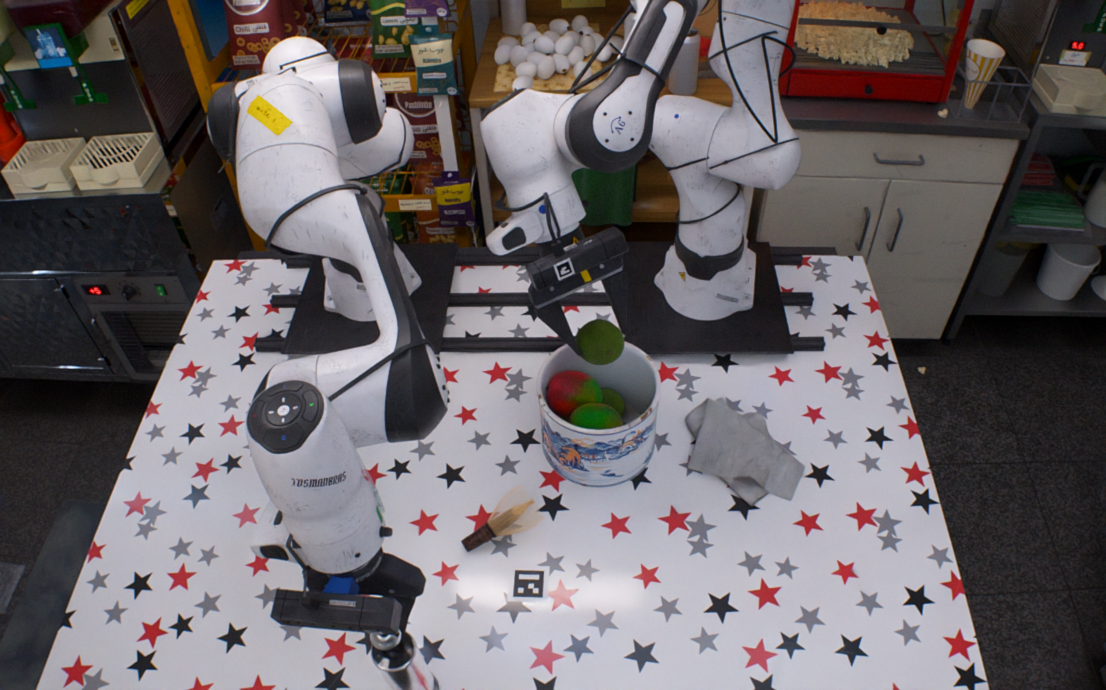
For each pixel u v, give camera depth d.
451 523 1.207
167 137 1.838
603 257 0.990
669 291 1.466
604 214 2.049
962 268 2.149
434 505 1.230
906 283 2.203
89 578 1.143
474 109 1.893
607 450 1.168
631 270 1.538
